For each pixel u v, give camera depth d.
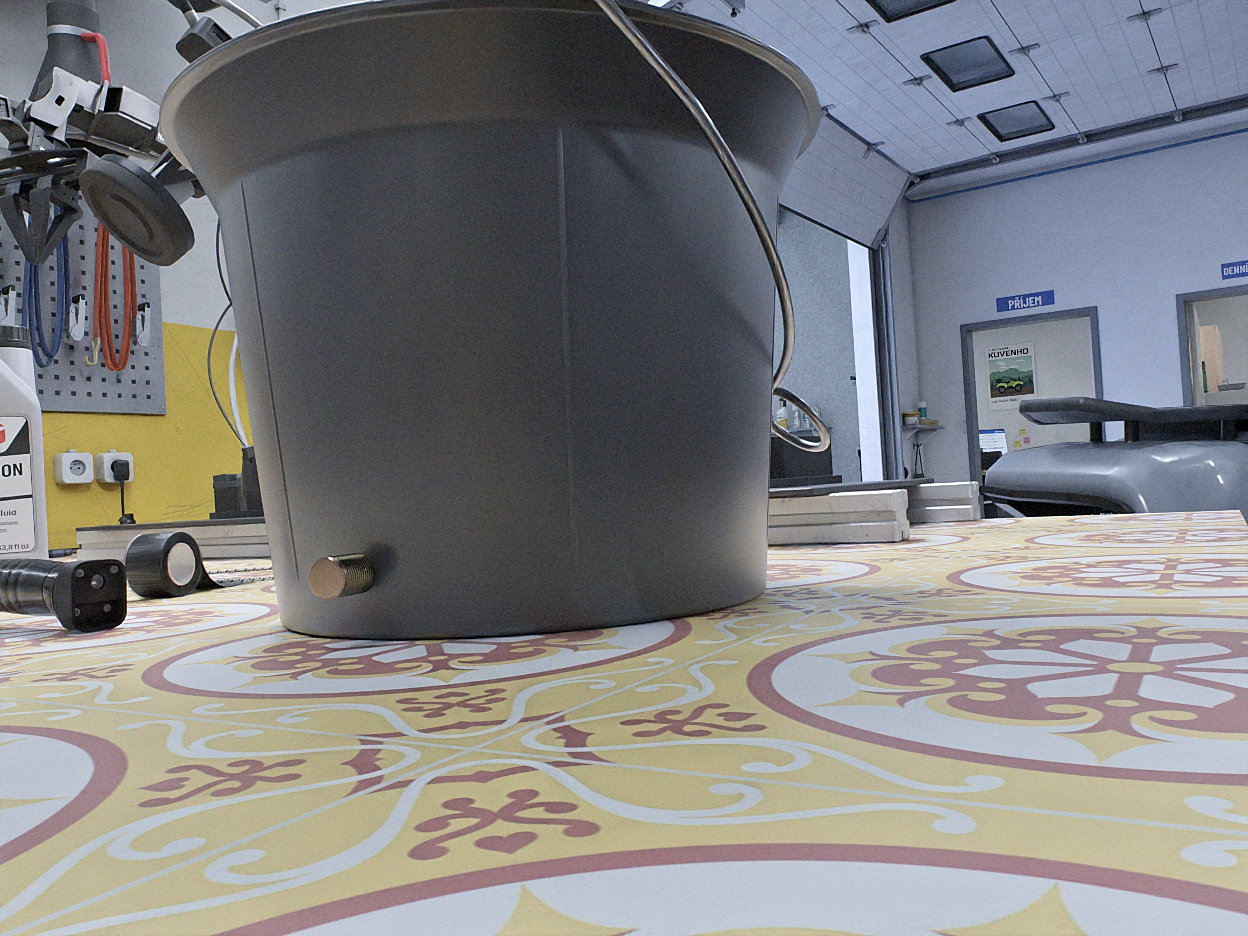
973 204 7.690
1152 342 7.007
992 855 0.135
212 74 0.379
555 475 0.370
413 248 0.363
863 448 7.187
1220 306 9.892
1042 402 2.352
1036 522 0.916
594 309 0.370
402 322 0.366
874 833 0.146
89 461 2.397
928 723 0.208
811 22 4.557
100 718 0.265
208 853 0.155
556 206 0.364
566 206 0.365
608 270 0.372
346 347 0.374
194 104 0.397
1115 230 7.129
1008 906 0.119
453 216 0.360
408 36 0.346
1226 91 5.744
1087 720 0.203
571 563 0.373
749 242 0.421
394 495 0.373
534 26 0.347
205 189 0.443
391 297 0.366
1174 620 0.321
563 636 0.366
